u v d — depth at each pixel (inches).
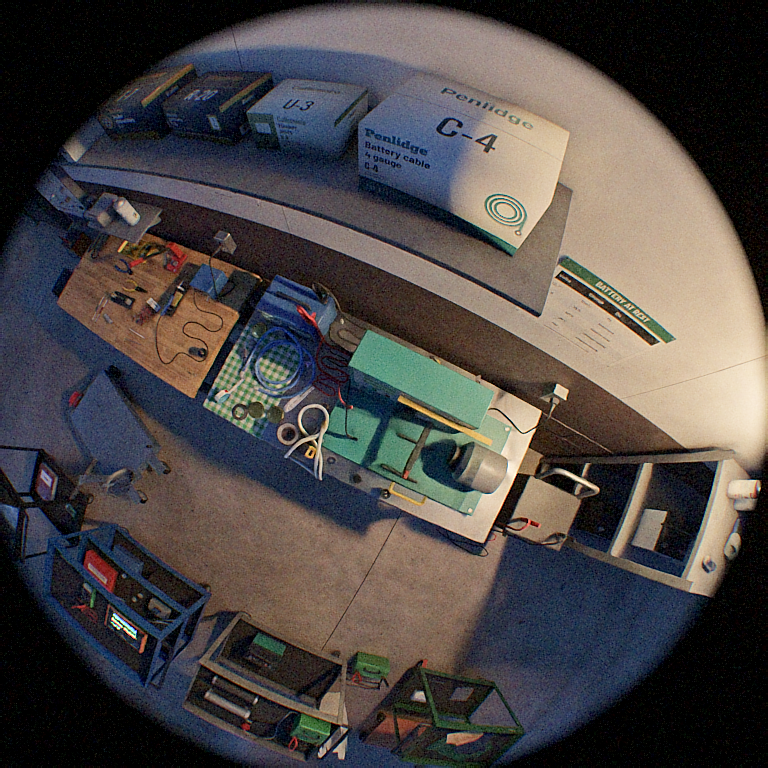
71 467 85.05
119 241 60.14
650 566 43.80
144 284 58.29
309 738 42.53
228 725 46.11
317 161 16.79
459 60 11.83
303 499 86.86
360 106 15.14
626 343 28.21
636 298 22.25
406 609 82.37
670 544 37.76
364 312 56.90
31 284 96.11
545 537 54.69
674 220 13.53
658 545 37.81
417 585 83.65
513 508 55.99
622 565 39.75
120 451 80.17
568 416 54.64
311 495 87.09
